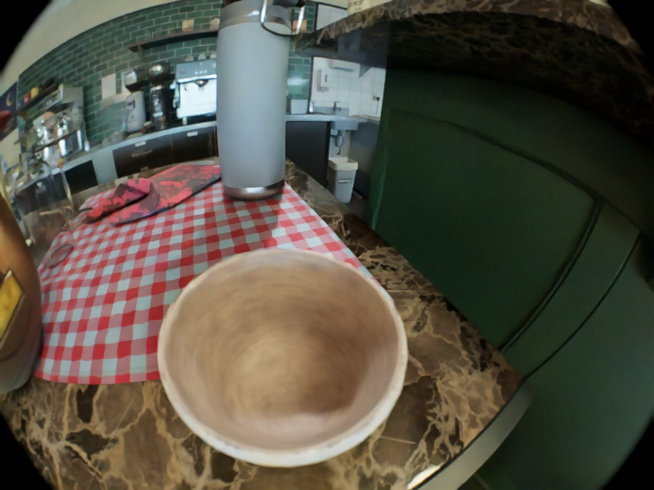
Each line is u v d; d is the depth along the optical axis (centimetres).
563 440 16.4
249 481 5.9
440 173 45.1
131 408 7.0
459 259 45.3
